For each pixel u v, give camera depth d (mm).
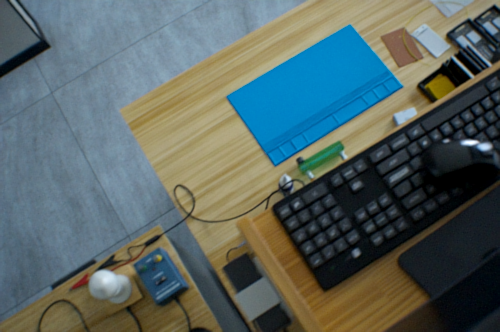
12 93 2185
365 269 673
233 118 1235
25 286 1906
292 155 1191
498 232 662
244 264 721
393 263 672
